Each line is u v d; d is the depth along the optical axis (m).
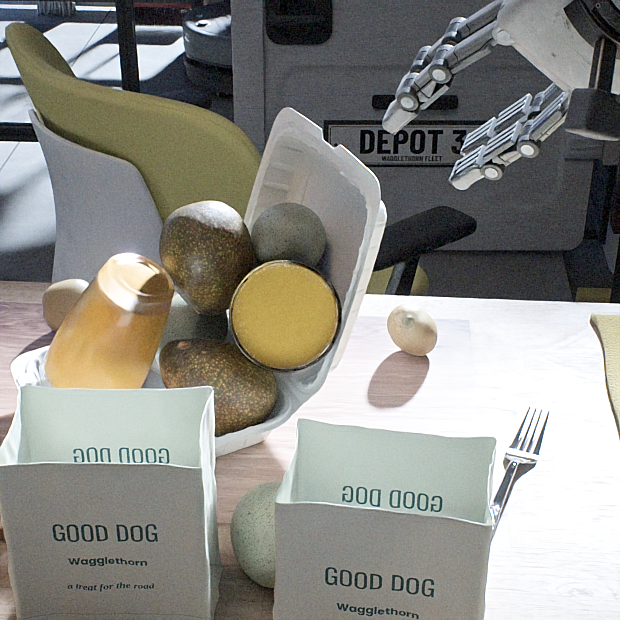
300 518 0.673
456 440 0.721
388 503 0.753
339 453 0.741
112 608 0.757
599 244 3.159
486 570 0.668
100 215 1.576
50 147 1.568
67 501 0.713
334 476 0.750
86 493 0.709
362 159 2.901
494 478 0.925
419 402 1.006
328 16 2.720
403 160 2.902
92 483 0.705
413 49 2.765
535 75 2.802
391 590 0.693
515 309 1.140
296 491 0.735
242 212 1.499
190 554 0.732
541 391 1.024
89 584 0.745
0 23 4.628
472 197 2.963
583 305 1.146
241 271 0.943
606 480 0.923
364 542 0.675
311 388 0.943
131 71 3.076
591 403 1.009
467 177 0.803
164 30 4.561
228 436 0.910
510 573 0.836
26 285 1.176
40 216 3.224
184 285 0.938
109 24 4.621
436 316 1.128
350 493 0.756
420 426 0.977
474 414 0.991
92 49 4.374
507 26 0.697
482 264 3.003
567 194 2.955
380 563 0.681
